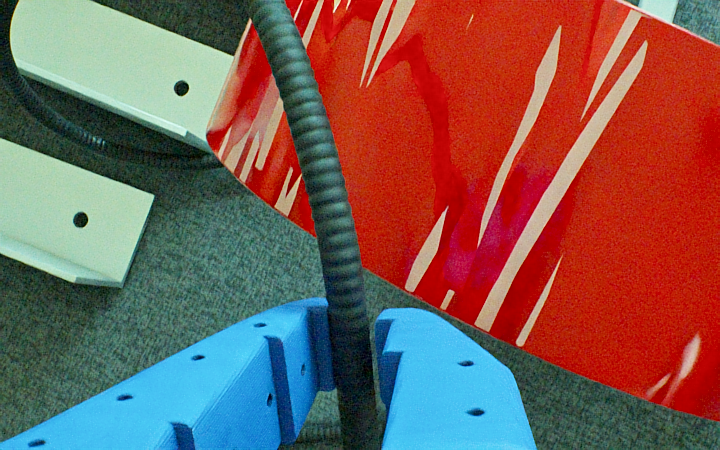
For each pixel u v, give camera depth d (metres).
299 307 0.108
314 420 0.256
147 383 0.089
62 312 0.273
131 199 0.271
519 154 0.120
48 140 0.280
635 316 0.124
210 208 0.268
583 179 0.119
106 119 0.278
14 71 0.213
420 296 0.127
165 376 0.090
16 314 0.276
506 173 0.121
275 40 0.105
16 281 0.277
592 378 0.126
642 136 0.117
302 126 0.103
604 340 0.124
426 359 0.090
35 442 0.079
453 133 0.123
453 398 0.082
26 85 0.221
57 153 0.279
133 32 0.277
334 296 0.104
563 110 0.118
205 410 0.084
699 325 0.125
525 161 0.120
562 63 0.117
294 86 0.104
